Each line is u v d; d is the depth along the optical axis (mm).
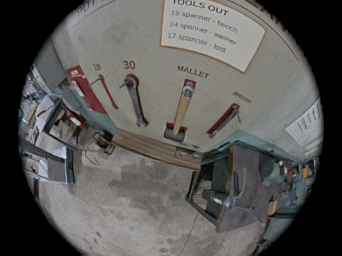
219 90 224
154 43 153
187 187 1124
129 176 1111
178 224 828
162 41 144
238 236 559
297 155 307
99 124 1021
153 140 723
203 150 659
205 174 1033
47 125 451
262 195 327
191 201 835
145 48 167
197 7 58
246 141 460
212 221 359
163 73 229
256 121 301
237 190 276
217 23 78
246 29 59
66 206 485
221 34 96
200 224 825
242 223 243
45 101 341
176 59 184
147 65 214
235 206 234
